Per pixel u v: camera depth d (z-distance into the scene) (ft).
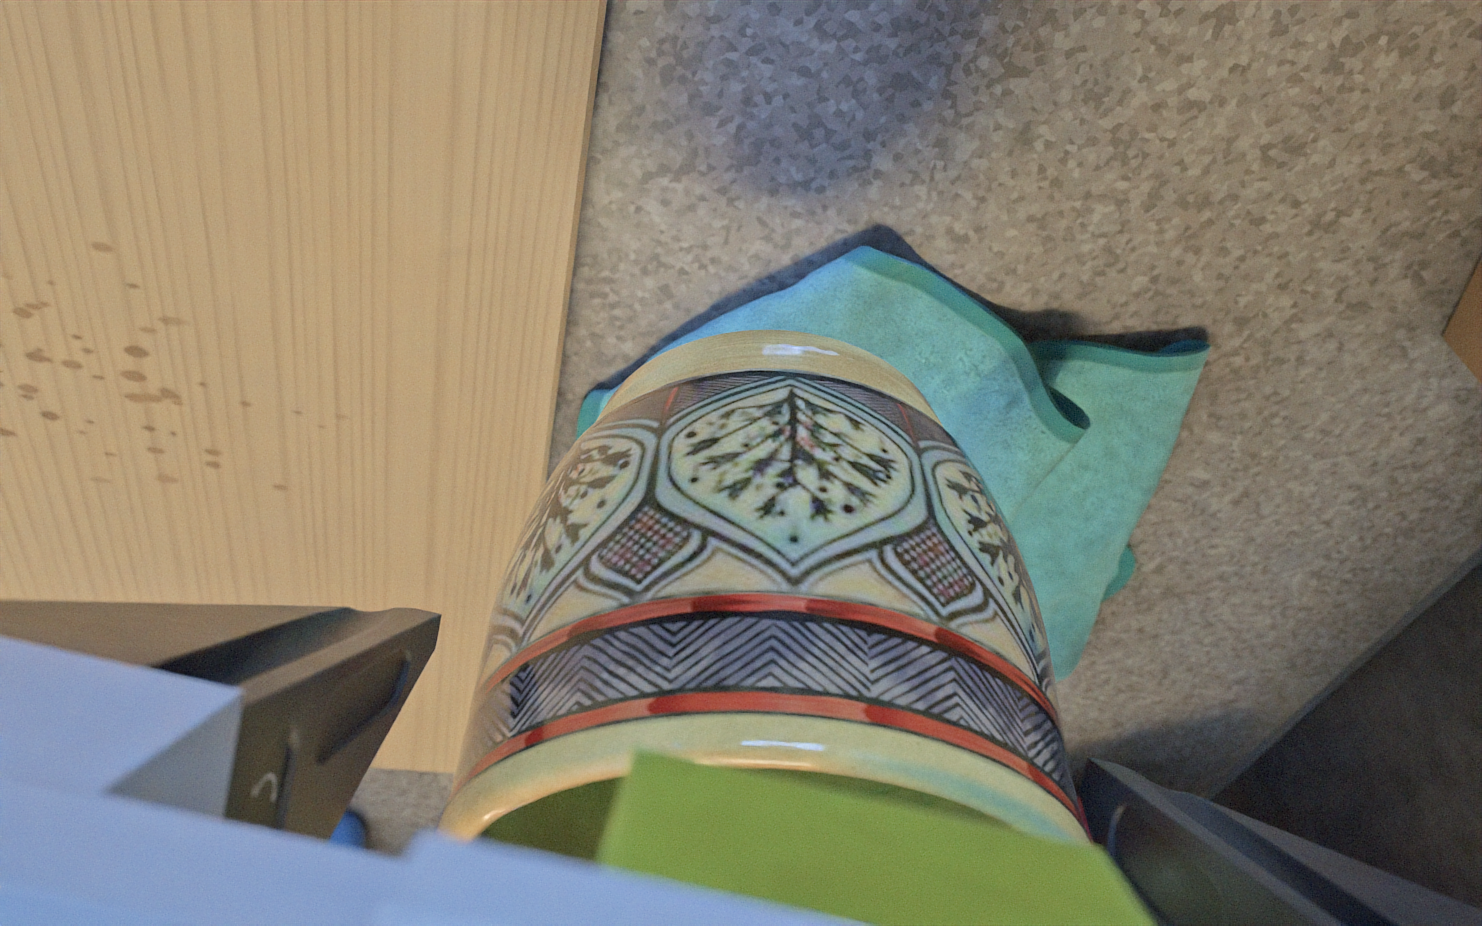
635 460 0.496
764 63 0.794
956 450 0.546
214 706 0.262
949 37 0.786
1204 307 0.975
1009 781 0.394
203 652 0.327
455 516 1.043
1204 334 0.997
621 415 0.546
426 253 0.829
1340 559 1.247
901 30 0.781
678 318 0.958
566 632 0.440
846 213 0.888
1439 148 0.869
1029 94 0.821
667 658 0.406
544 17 0.704
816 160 0.852
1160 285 0.955
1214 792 1.652
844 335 0.935
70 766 0.221
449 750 1.350
